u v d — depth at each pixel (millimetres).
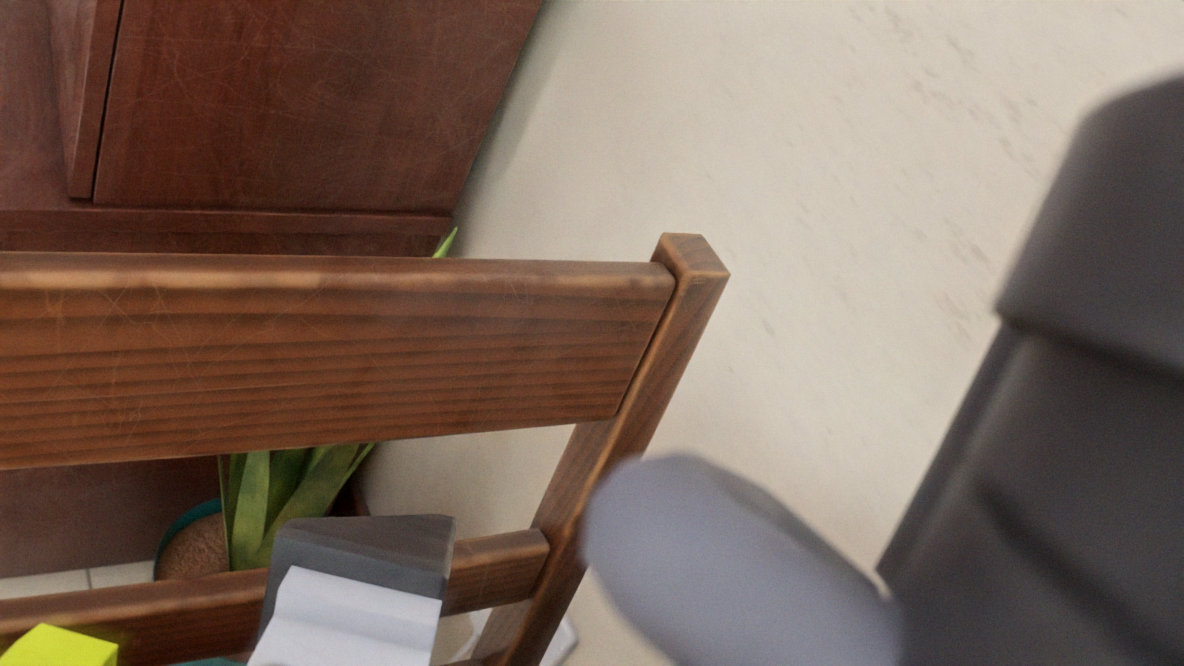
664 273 413
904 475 601
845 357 638
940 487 55
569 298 386
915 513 57
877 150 614
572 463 480
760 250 699
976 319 558
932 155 580
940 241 577
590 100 860
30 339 281
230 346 320
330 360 346
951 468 55
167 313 300
